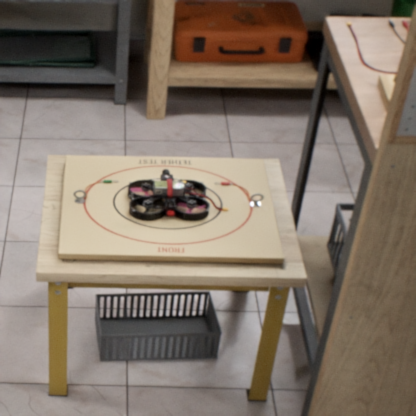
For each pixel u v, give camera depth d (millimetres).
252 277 2166
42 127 3520
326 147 3413
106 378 2531
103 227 2267
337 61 2152
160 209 2323
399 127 1748
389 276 1980
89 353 2604
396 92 1718
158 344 2548
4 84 3773
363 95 1992
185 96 3698
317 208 3125
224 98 3686
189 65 3519
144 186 2342
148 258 2191
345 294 2020
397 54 2135
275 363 2574
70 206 2333
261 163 2480
